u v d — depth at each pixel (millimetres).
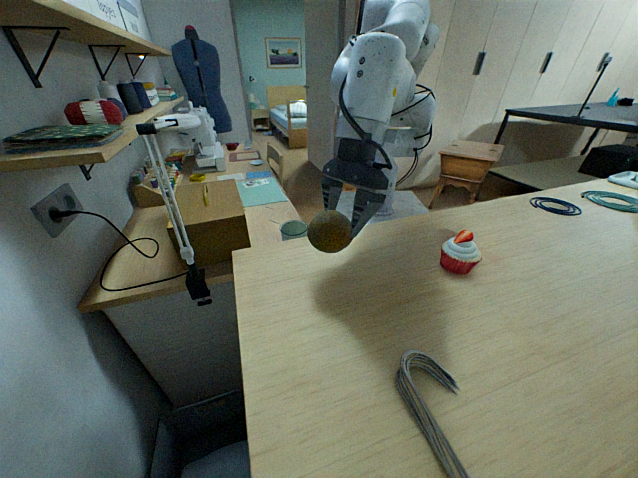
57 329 539
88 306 611
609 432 260
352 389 300
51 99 661
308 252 528
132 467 702
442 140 2653
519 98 2674
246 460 870
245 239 716
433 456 247
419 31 449
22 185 521
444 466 232
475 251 445
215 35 2007
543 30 2340
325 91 2903
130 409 745
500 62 2378
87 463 550
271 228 892
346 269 481
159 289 649
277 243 557
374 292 430
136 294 636
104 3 677
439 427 255
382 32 308
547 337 353
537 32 2332
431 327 370
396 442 256
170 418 868
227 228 678
